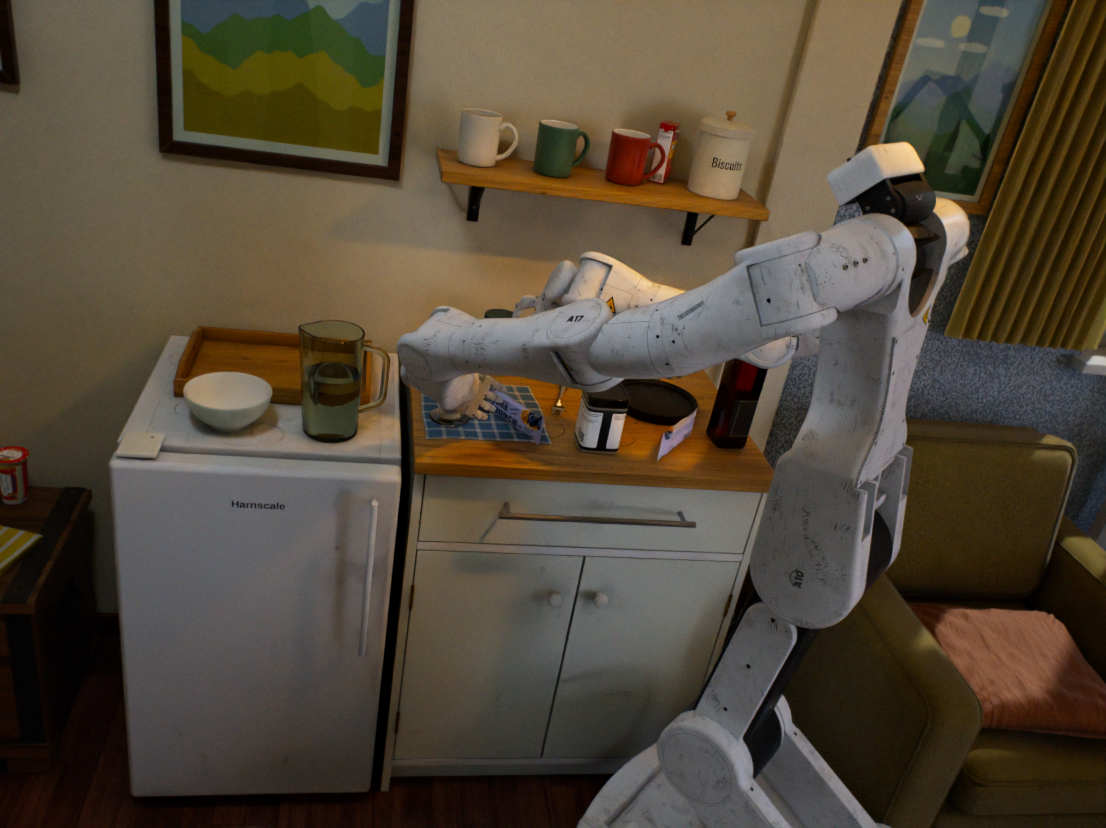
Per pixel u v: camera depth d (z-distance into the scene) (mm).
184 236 1887
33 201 1812
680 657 1974
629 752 2092
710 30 1851
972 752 1826
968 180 2083
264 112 1791
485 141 1762
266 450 1617
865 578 1267
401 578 1820
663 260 2072
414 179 1903
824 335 1193
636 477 1710
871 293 1033
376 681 1825
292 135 1819
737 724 1466
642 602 1884
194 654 1725
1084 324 2266
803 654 1464
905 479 1348
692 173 1883
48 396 2006
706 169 1850
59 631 1947
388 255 1971
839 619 1265
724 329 1030
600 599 1828
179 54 1721
